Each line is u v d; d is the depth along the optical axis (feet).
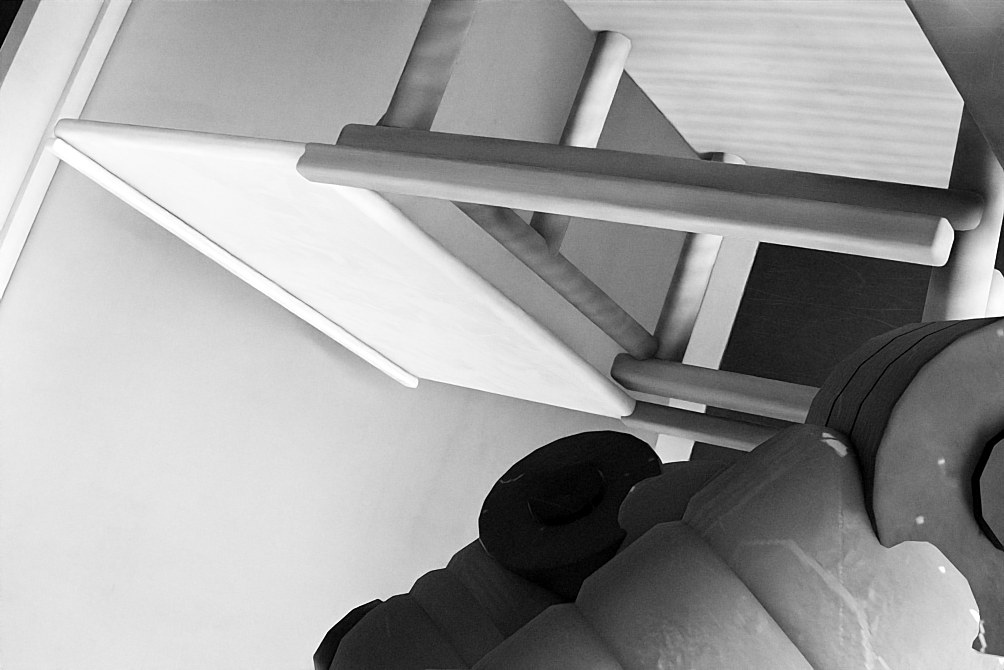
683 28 3.240
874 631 0.211
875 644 0.211
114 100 6.007
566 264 3.313
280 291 3.663
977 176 2.240
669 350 3.655
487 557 0.335
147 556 5.102
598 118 3.323
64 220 5.887
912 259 2.191
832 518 0.216
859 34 3.010
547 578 0.326
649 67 3.470
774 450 0.231
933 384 0.214
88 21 6.070
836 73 3.196
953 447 0.214
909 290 3.827
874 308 3.854
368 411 4.905
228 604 4.882
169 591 5.008
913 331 0.244
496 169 2.549
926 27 1.654
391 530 4.706
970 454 0.214
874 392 0.227
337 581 4.728
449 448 4.719
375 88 5.392
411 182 2.624
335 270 3.363
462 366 3.825
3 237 5.867
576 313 4.688
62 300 5.731
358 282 3.394
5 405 5.673
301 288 3.618
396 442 4.814
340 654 0.336
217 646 4.843
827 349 3.873
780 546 0.216
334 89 5.480
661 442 3.990
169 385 5.329
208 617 4.899
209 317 5.357
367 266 3.247
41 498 5.419
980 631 0.213
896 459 0.213
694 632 0.214
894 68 3.089
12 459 5.556
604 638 0.220
